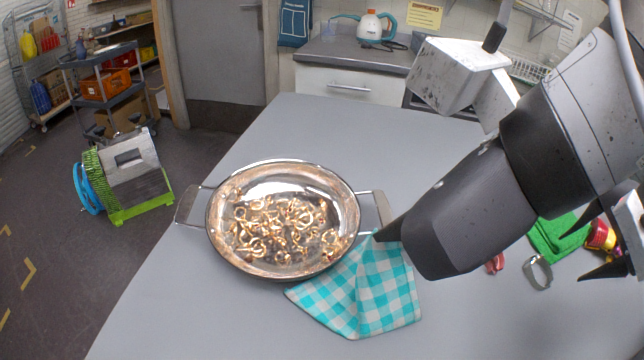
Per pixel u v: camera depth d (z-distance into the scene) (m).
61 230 1.059
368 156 0.531
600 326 0.128
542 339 0.172
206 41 1.678
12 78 1.639
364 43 1.041
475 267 0.081
